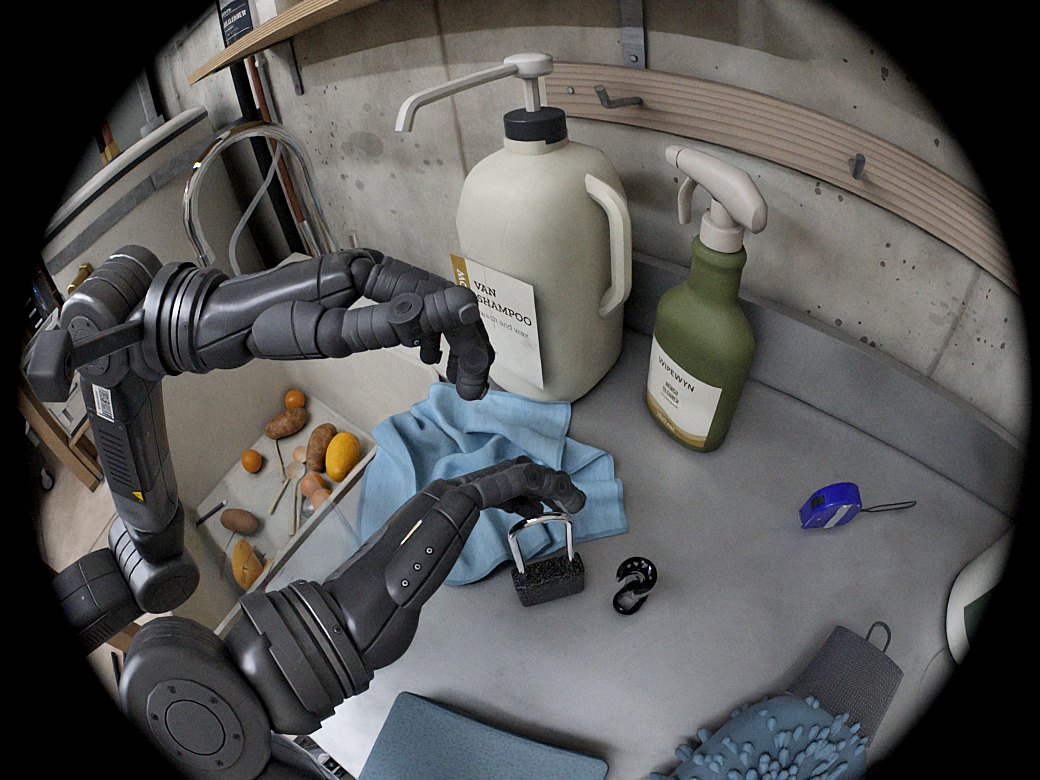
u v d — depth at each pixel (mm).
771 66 263
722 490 409
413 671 330
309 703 138
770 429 444
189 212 424
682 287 361
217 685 113
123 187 511
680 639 327
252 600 155
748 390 480
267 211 983
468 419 475
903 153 222
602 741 280
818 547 355
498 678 323
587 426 472
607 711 296
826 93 248
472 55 417
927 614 275
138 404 225
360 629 166
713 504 401
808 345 411
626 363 522
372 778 227
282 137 488
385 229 757
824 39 209
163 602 330
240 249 883
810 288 396
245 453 876
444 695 315
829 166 282
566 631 345
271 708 127
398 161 615
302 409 962
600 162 348
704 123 330
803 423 443
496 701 310
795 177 328
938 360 327
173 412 743
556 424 475
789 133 286
